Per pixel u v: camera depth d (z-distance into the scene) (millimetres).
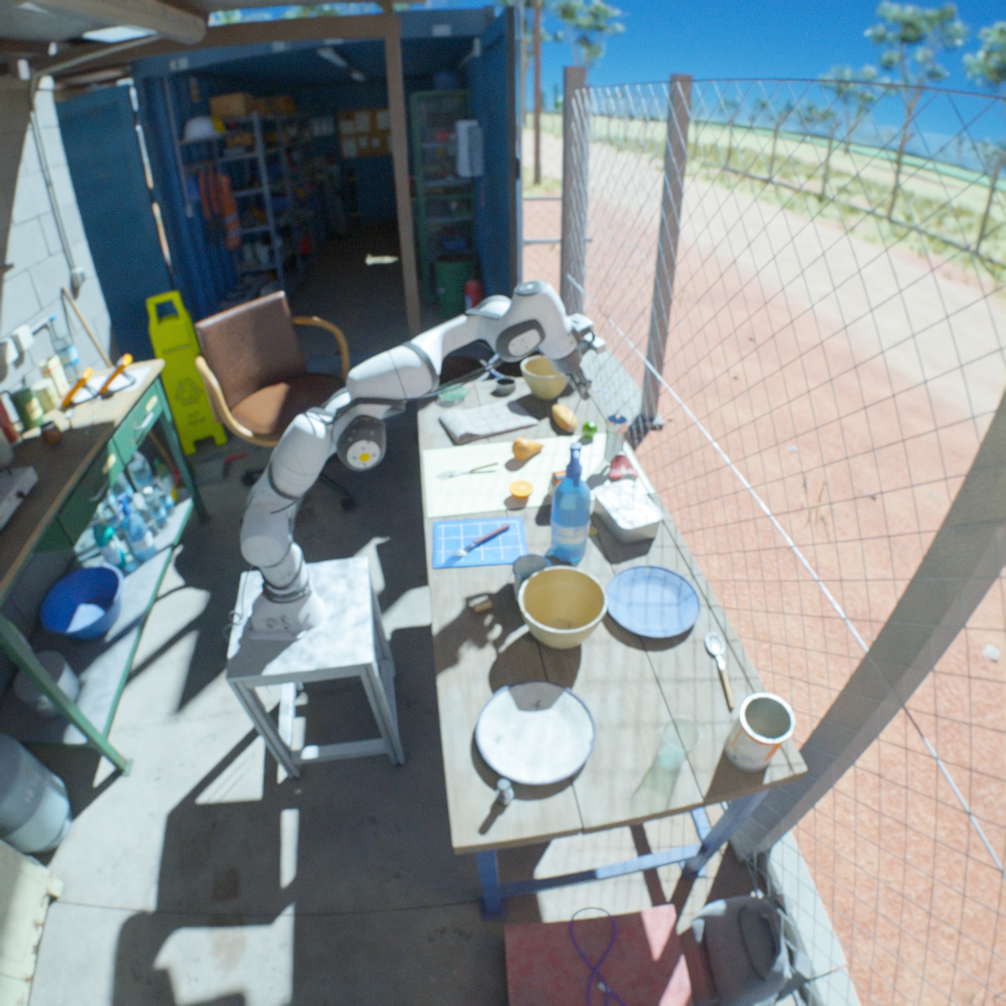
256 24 1889
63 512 1523
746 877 1377
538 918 1333
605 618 1265
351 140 8170
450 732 1043
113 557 2119
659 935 1061
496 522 1537
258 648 1393
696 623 1241
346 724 1846
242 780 1654
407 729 1836
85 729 1460
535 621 1233
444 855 1486
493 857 1011
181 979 1128
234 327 2547
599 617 1116
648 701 1085
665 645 1196
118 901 1277
